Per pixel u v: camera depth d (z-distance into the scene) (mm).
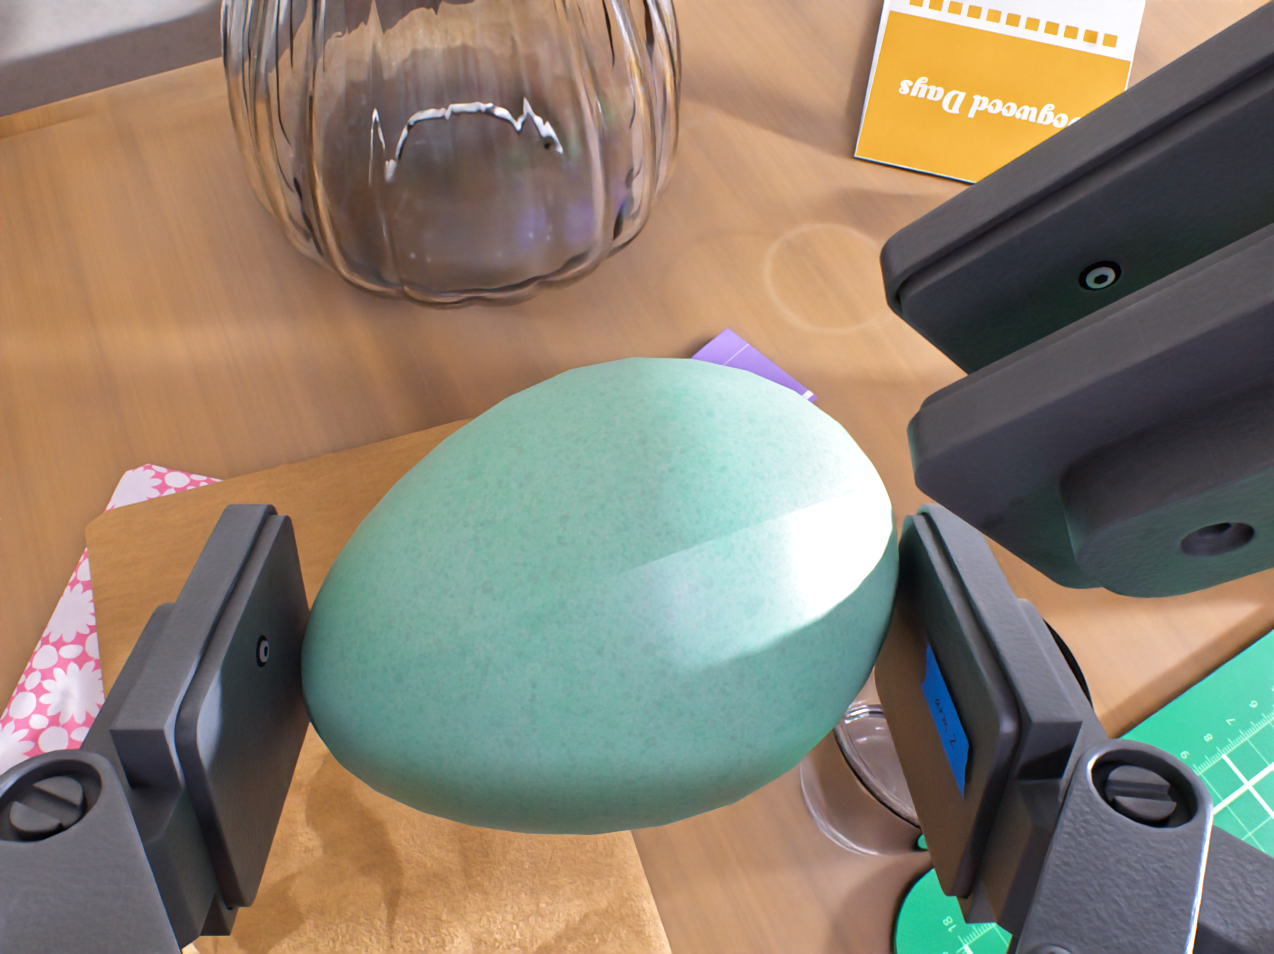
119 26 463
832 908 279
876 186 409
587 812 116
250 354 356
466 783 115
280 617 124
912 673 128
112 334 358
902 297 96
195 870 102
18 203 385
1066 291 93
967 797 109
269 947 264
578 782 112
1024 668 104
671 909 277
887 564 122
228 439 340
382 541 119
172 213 386
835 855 285
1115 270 90
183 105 413
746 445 114
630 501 108
